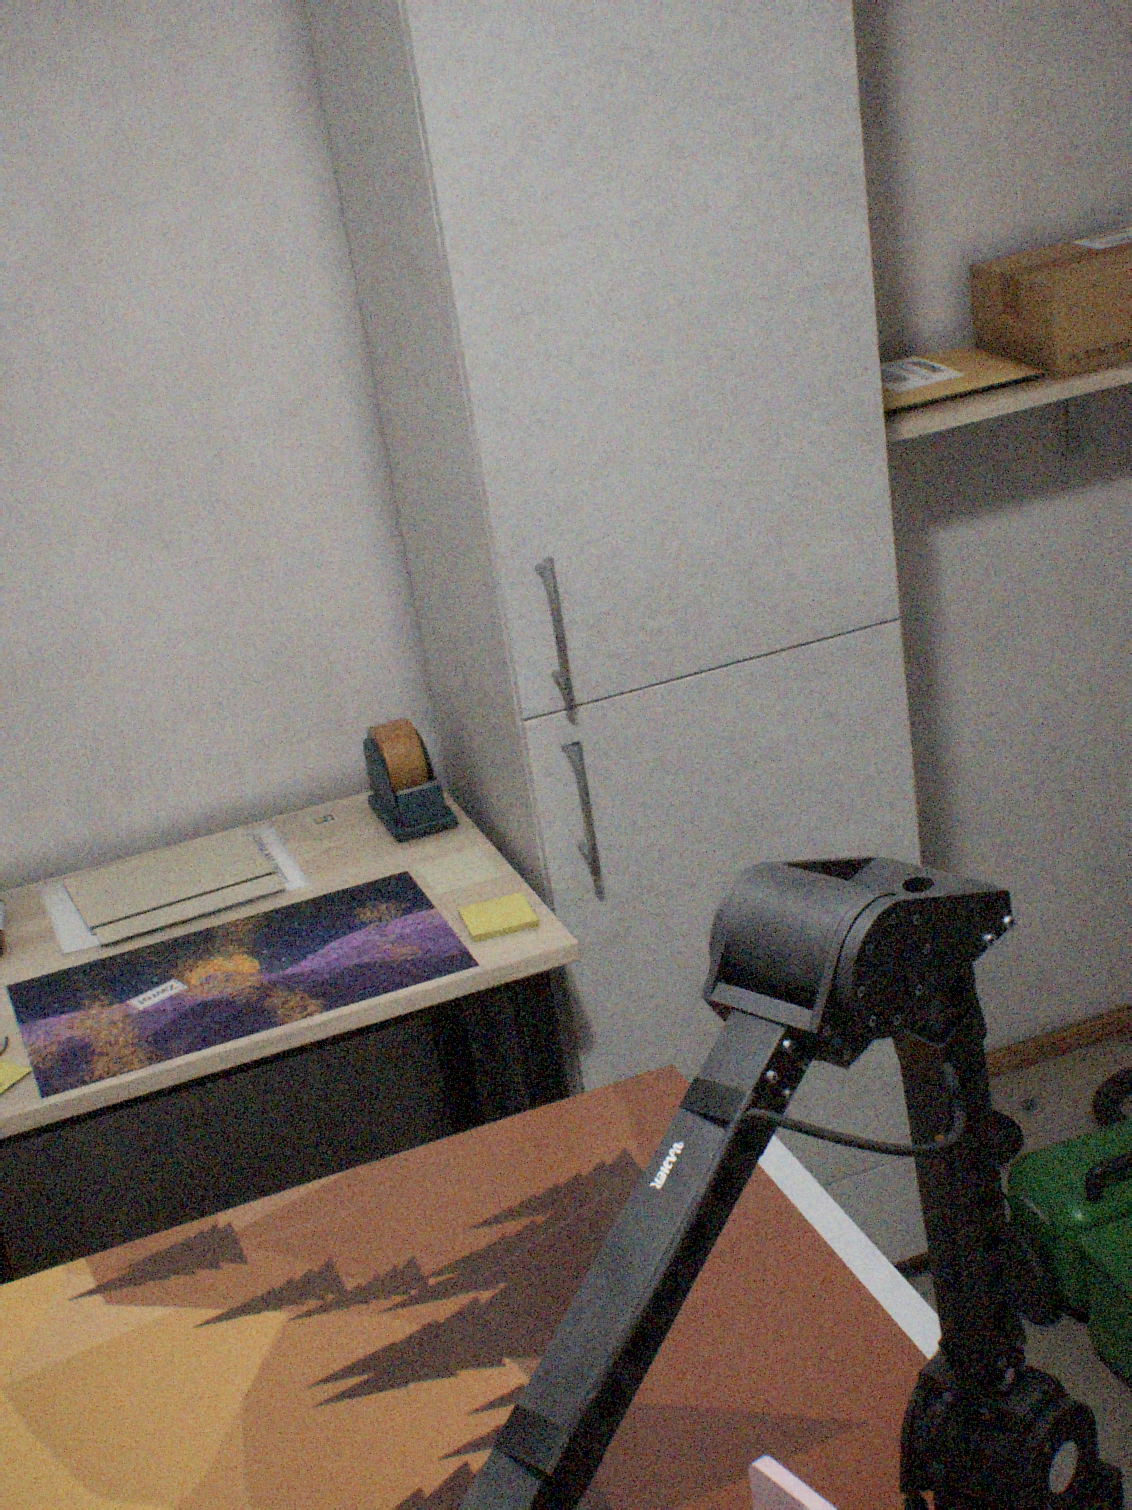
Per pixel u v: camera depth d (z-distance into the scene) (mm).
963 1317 1210
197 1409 1652
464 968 2443
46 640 2719
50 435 2636
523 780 2584
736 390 2469
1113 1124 2995
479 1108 3071
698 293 2414
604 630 2514
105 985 2520
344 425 2759
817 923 1037
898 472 3063
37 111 2511
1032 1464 1243
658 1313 1004
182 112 2565
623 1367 991
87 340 2614
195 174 2594
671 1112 1922
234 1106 3035
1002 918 1111
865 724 2684
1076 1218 2836
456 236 2297
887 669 2668
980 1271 1217
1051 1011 3497
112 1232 3035
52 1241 3007
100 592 2722
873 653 2653
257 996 2448
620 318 2391
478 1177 1872
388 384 2672
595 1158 1874
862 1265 1703
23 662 2719
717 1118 1025
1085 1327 2930
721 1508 1487
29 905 2740
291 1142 3087
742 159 2379
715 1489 1504
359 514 2805
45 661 2728
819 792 2694
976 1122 1205
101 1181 3002
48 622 2712
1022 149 2961
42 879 2824
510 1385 1627
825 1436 1536
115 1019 2445
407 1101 3131
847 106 2401
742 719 2619
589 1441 998
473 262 2312
